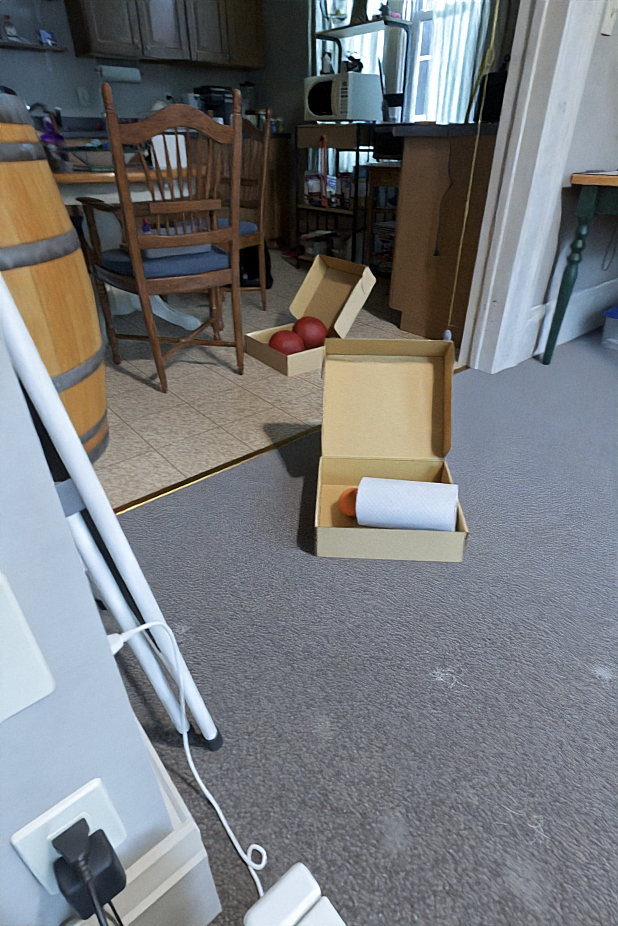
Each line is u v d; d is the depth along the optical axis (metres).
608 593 1.126
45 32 3.374
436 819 0.752
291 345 2.165
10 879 0.399
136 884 0.507
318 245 3.798
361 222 4.026
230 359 2.333
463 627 1.048
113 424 1.800
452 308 2.396
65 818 0.402
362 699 0.913
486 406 1.917
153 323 1.867
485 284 2.043
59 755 0.376
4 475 0.263
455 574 1.176
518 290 2.027
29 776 0.365
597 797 0.776
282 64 4.077
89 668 0.359
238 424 1.799
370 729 0.867
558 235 2.078
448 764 0.818
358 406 1.437
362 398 1.438
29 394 0.430
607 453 1.628
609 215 2.297
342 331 2.236
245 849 0.720
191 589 1.138
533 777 0.801
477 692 0.924
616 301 2.736
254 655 0.992
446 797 0.777
